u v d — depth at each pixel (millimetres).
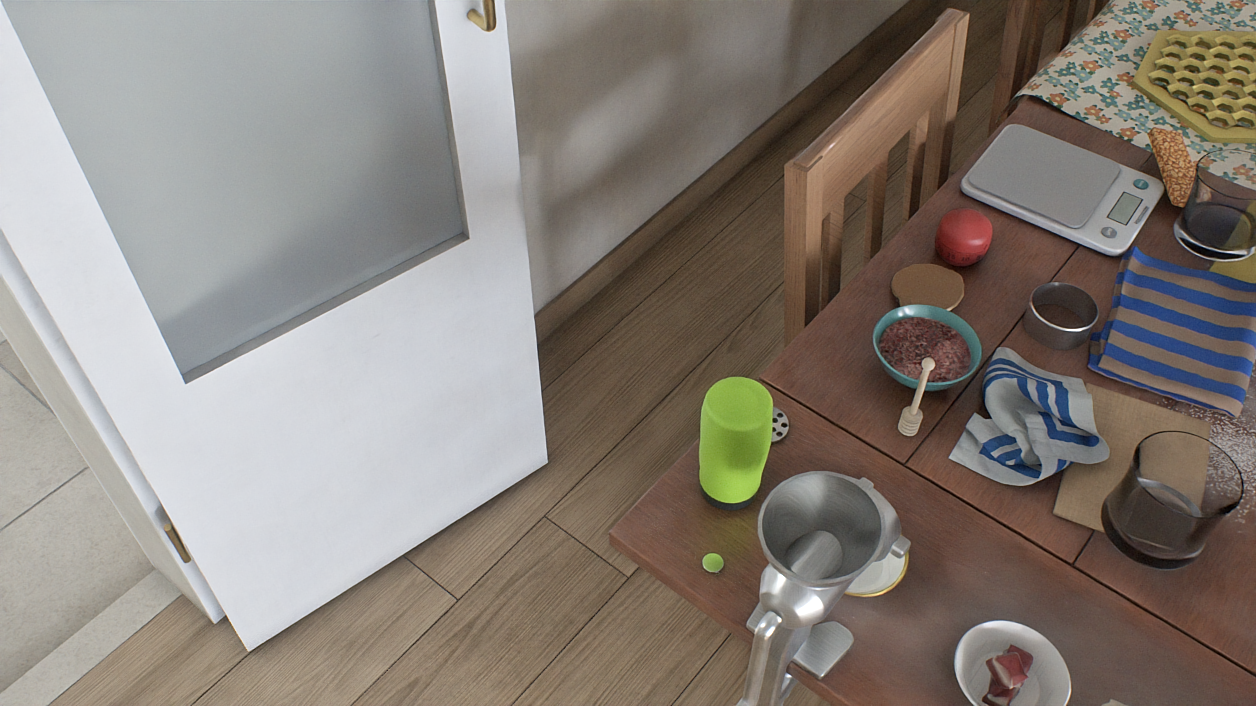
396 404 1626
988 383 1139
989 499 1078
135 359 1269
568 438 2054
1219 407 1139
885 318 1174
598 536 1917
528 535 1918
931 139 1475
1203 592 1011
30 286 1227
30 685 1741
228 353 1374
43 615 1819
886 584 997
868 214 1390
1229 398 1140
